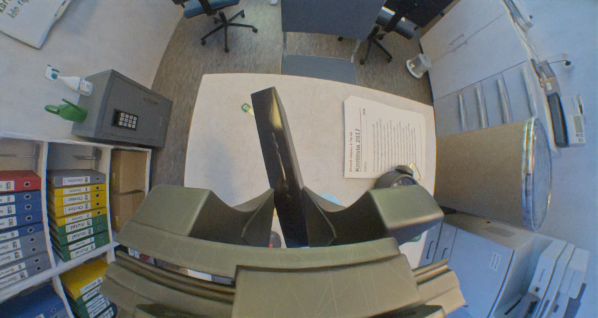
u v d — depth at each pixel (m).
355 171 0.336
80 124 0.463
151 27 0.890
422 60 0.982
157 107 0.929
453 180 0.539
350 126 0.344
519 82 0.327
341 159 0.344
